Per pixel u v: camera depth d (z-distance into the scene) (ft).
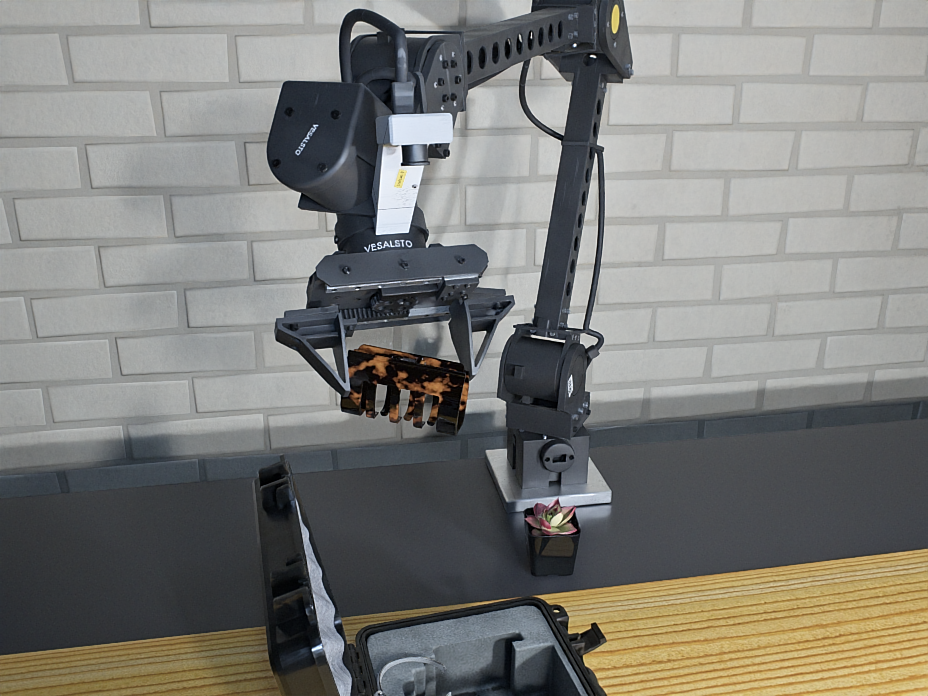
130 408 4.540
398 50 1.529
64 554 3.094
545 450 3.341
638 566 3.041
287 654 1.519
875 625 2.740
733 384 5.148
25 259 4.164
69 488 4.640
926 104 4.698
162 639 2.671
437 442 4.941
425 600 2.862
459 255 1.812
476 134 4.340
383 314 1.934
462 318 1.884
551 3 2.962
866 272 5.022
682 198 4.656
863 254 4.985
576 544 2.934
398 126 1.516
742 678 2.521
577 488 3.434
